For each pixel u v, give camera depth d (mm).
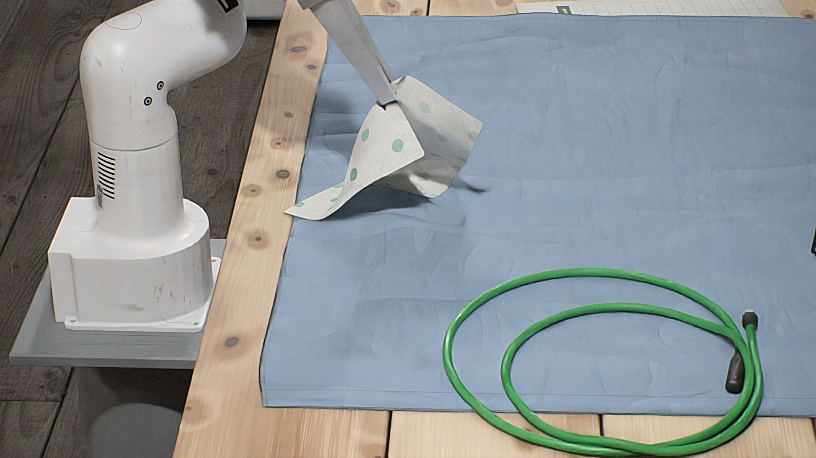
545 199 1765
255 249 1700
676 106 1920
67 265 1840
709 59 2007
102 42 1754
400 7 2139
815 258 1670
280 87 1973
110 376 1876
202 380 1529
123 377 1871
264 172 1820
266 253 1694
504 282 1631
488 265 1668
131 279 1832
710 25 2080
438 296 1627
